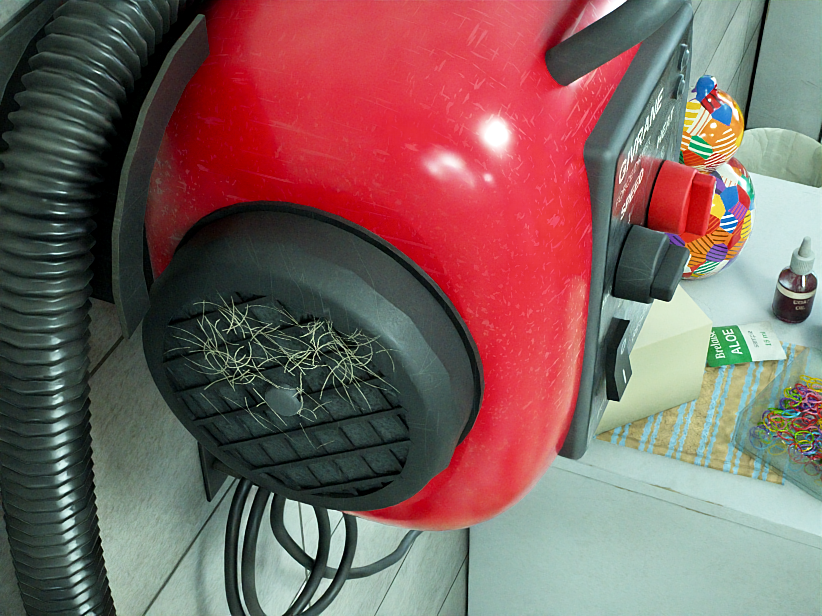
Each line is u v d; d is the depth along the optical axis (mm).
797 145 2693
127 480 777
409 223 572
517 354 609
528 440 654
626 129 604
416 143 557
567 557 1535
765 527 1379
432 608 1526
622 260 658
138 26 552
